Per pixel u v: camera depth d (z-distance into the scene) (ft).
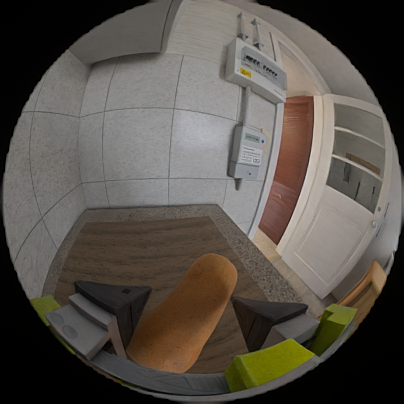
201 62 0.905
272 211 5.368
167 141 1.267
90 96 0.655
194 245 0.964
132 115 1.000
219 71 1.021
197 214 1.417
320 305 1.759
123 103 0.894
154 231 1.048
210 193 1.738
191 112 1.202
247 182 1.882
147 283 0.591
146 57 0.674
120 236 0.897
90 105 0.716
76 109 0.591
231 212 2.027
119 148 1.101
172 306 0.210
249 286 0.639
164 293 0.556
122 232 0.947
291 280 3.189
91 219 0.988
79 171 0.973
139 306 0.167
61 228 0.606
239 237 1.111
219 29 0.567
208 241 1.025
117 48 0.306
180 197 1.610
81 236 0.737
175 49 0.714
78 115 0.674
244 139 1.351
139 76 0.795
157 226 1.120
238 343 0.298
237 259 0.860
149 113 1.059
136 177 1.309
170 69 0.866
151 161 1.299
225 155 1.570
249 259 0.864
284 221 4.663
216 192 1.764
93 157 1.006
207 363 0.195
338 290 1.620
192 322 0.179
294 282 3.076
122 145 1.102
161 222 1.187
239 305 0.213
